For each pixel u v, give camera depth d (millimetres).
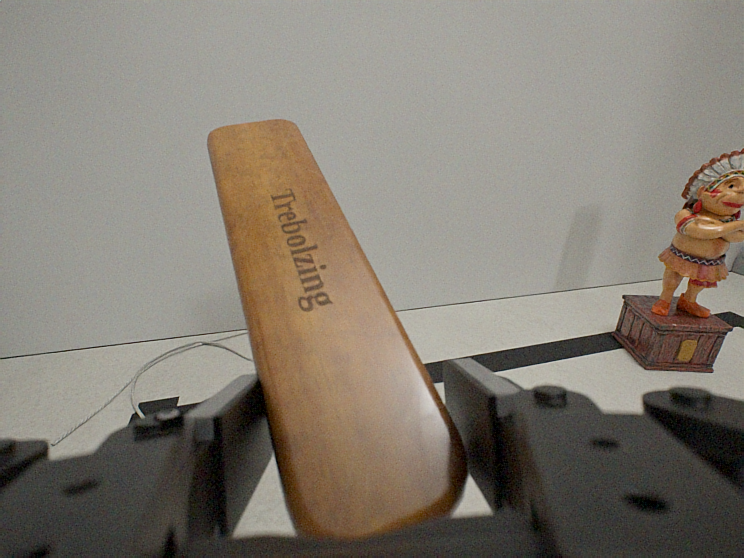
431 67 423
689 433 51
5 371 397
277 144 156
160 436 55
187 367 409
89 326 430
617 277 625
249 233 121
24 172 360
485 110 458
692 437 51
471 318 518
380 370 92
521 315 528
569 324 508
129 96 360
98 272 411
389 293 519
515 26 430
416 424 84
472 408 79
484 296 565
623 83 494
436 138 455
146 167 386
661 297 424
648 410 57
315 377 90
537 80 461
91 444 313
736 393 386
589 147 517
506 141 481
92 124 360
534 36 440
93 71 346
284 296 105
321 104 407
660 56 493
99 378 390
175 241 420
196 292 448
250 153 151
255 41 370
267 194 135
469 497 276
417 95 430
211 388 379
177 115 376
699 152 571
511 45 437
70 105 351
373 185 456
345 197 452
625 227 588
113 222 397
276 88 390
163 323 451
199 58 363
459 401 90
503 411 69
